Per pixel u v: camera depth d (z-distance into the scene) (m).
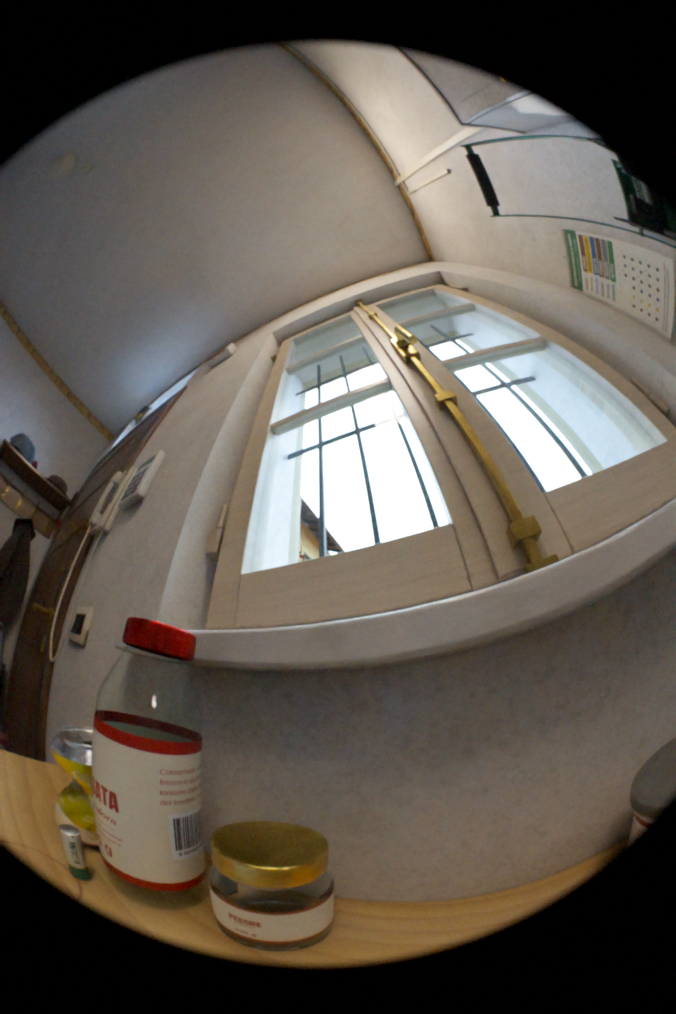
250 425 0.644
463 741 0.099
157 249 0.897
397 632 0.132
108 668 0.261
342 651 0.139
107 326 1.211
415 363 0.409
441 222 0.648
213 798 0.118
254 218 0.857
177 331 1.360
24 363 1.034
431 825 0.066
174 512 0.405
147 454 0.740
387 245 0.989
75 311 1.035
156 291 1.117
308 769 0.122
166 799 0.064
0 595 0.706
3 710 0.419
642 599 0.076
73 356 1.302
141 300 1.138
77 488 1.533
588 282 0.234
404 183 0.601
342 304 0.928
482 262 0.614
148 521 0.440
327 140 0.447
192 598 0.339
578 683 0.081
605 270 0.161
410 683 0.138
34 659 0.399
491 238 0.464
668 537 0.061
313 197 0.770
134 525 0.466
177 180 0.551
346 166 0.596
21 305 0.766
